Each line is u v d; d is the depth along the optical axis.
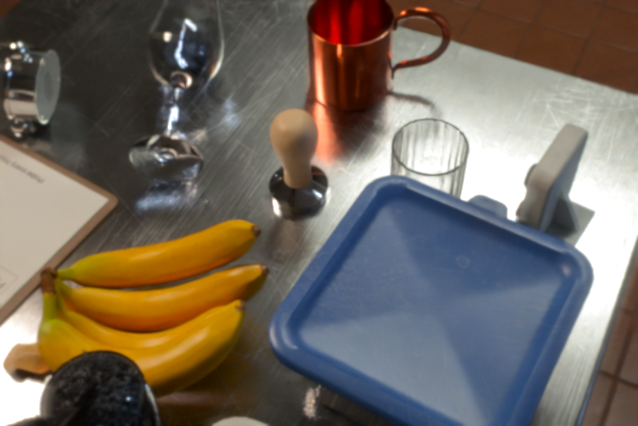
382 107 0.864
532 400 0.547
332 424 0.651
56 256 0.758
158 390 0.619
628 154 0.812
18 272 0.747
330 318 0.600
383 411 0.547
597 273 0.728
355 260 0.631
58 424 0.488
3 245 0.766
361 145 0.832
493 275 0.618
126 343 0.663
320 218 0.777
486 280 0.615
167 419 0.659
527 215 0.717
